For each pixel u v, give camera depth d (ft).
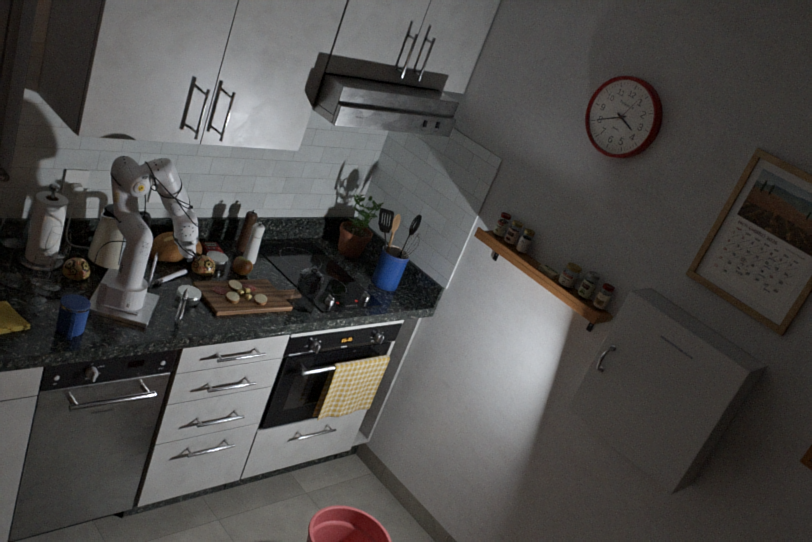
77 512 9.504
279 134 9.510
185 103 8.504
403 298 11.615
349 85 9.361
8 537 9.078
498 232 10.651
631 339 9.106
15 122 8.665
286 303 10.206
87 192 9.566
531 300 10.580
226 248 11.052
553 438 10.460
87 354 8.176
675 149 9.106
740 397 8.507
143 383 9.063
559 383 10.350
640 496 9.646
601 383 9.403
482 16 10.575
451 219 11.414
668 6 9.070
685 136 9.018
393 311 11.161
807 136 8.139
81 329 8.252
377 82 9.988
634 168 9.466
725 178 8.734
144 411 9.309
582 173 9.949
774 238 8.379
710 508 9.054
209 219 10.875
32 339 7.981
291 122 9.527
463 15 10.351
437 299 11.622
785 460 8.462
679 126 9.059
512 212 10.713
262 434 10.895
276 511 11.417
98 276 9.359
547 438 10.525
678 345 8.724
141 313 8.914
